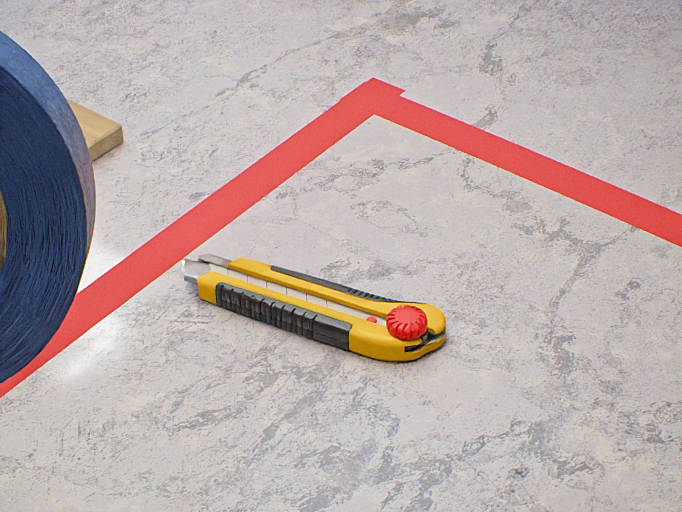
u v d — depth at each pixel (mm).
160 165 1047
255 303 908
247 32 1177
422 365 883
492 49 1143
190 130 1077
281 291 918
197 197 1016
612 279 933
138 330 918
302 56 1146
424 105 1088
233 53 1154
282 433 847
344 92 1106
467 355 887
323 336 894
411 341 874
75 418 863
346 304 903
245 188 1021
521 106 1082
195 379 883
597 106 1079
